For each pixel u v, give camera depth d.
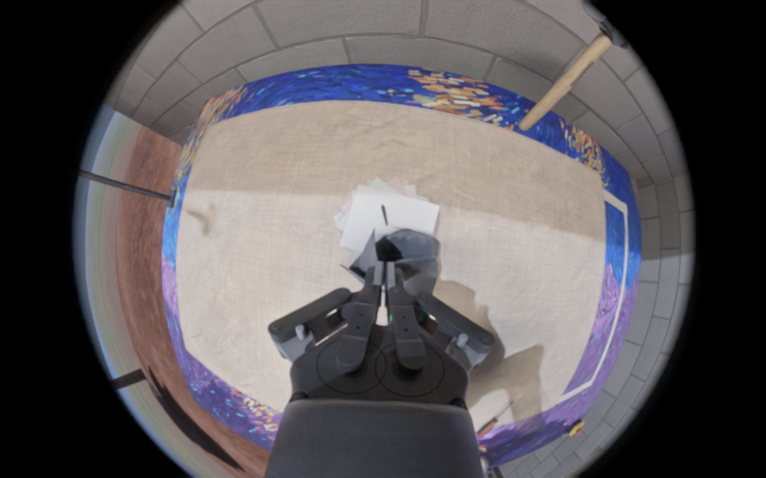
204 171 0.345
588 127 0.341
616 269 0.277
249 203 0.329
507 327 0.292
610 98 0.156
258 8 0.136
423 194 0.315
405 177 0.319
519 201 0.308
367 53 0.363
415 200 0.286
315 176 0.326
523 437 0.247
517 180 0.311
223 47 0.215
